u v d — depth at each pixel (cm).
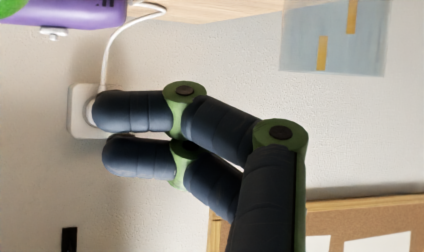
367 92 99.5
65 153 73.8
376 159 102.8
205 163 15.1
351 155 99.5
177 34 79.7
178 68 80.4
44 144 72.2
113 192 77.8
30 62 70.1
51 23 38.9
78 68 73.2
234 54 84.8
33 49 70.1
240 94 86.2
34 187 72.3
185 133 14.9
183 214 83.9
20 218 71.9
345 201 97.9
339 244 99.2
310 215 94.9
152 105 14.9
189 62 81.2
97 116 15.0
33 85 70.6
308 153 94.5
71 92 70.0
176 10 63.8
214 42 82.8
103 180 76.9
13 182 70.9
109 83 75.6
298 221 10.8
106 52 69.2
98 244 77.7
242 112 14.3
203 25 81.5
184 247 84.7
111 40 68.9
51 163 73.0
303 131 13.5
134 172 15.5
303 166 12.6
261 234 10.1
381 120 102.2
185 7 60.4
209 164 15.0
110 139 15.8
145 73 78.0
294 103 91.7
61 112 72.8
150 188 80.6
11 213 71.3
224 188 14.5
